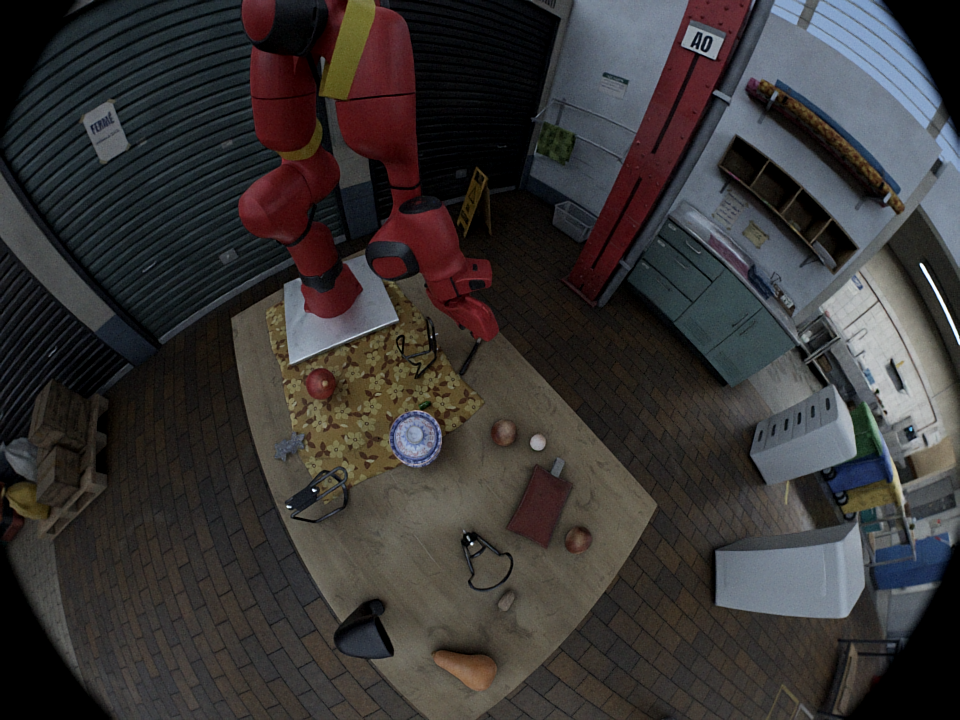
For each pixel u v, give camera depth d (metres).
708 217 1.640
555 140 2.029
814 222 0.842
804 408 1.042
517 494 0.468
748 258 1.462
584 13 1.272
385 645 0.183
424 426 0.446
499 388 0.600
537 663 0.266
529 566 0.386
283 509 0.365
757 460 1.273
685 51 0.588
